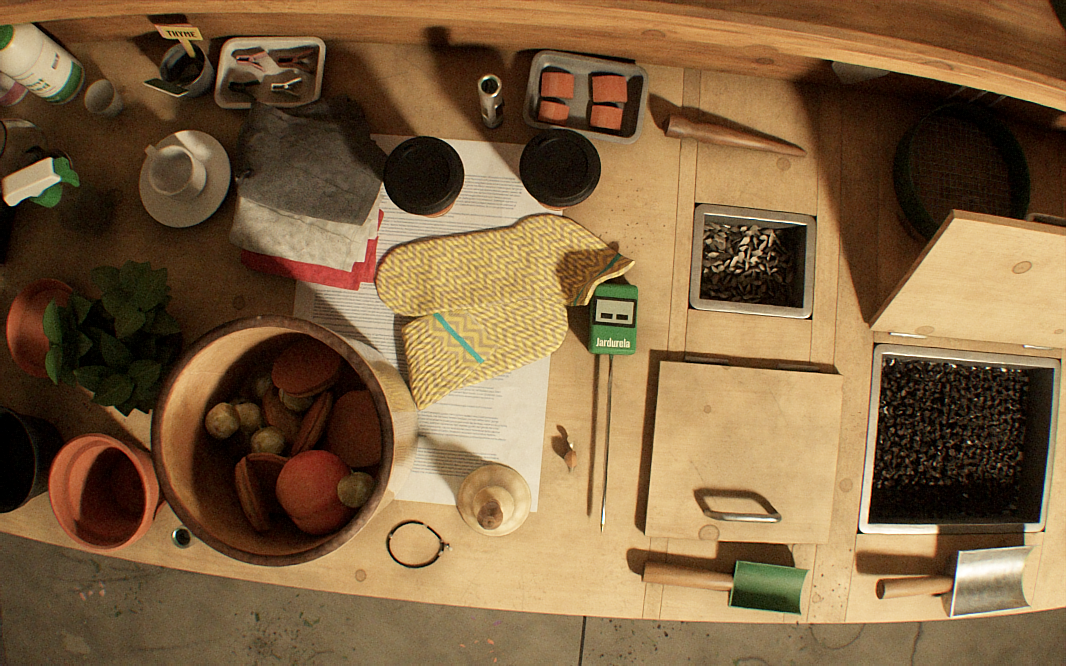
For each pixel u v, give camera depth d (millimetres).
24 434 1033
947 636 1875
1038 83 505
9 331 1024
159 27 976
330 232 998
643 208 1058
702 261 1095
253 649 1874
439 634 1879
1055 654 1866
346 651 1875
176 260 1053
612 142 1064
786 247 1105
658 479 1020
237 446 1017
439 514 1031
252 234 993
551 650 1877
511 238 1050
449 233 1055
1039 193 1062
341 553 1027
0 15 520
